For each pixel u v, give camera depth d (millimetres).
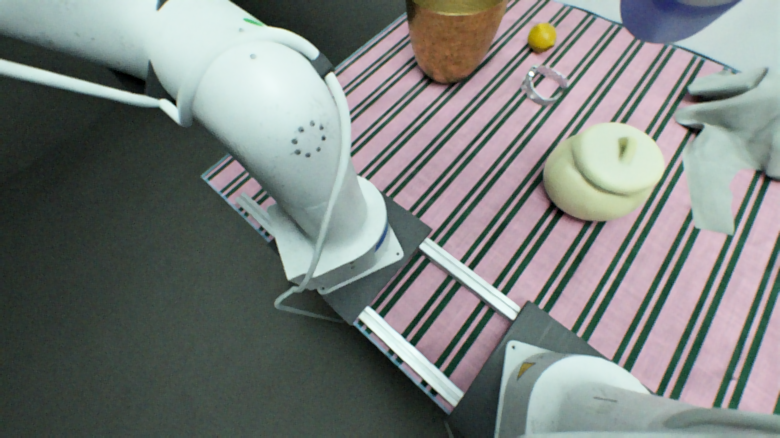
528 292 382
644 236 403
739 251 386
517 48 571
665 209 417
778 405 315
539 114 500
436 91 536
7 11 135
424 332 370
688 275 378
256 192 471
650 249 395
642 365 340
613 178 332
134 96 167
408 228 400
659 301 367
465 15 389
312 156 173
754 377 328
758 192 419
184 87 142
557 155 389
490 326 368
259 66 136
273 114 142
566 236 409
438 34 422
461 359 355
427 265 405
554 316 368
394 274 377
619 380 250
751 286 367
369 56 586
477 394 316
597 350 327
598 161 340
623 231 407
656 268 384
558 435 146
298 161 169
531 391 252
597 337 355
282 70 140
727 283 371
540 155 467
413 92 539
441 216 434
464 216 431
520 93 522
